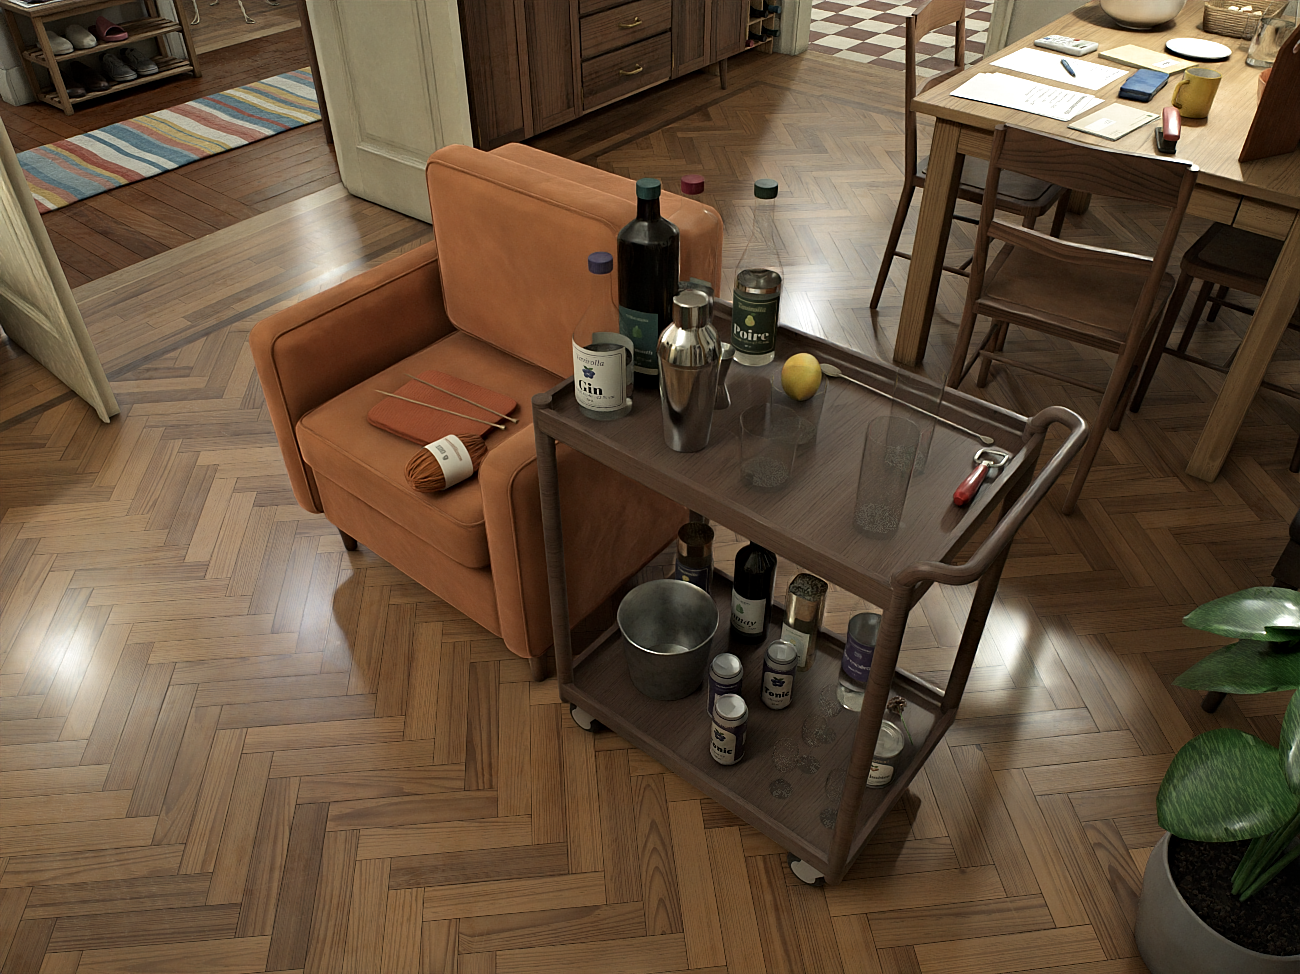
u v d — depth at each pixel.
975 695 1.944
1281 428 2.620
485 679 1.978
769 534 1.212
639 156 4.054
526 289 1.896
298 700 1.937
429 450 1.707
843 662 1.721
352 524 2.049
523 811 1.750
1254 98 2.414
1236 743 1.215
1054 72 2.552
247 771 1.812
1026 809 1.749
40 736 1.868
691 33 4.242
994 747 1.851
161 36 4.939
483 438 1.864
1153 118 2.280
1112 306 2.207
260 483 2.448
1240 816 1.163
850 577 1.159
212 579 2.192
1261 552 2.253
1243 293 3.185
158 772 1.809
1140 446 2.559
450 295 2.067
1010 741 1.861
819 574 1.191
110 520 2.343
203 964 1.539
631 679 1.818
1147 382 2.608
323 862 1.674
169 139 4.221
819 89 4.696
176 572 2.209
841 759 1.684
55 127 4.369
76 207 3.709
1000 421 1.394
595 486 1.723
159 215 3.646
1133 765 1.818
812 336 1.541
